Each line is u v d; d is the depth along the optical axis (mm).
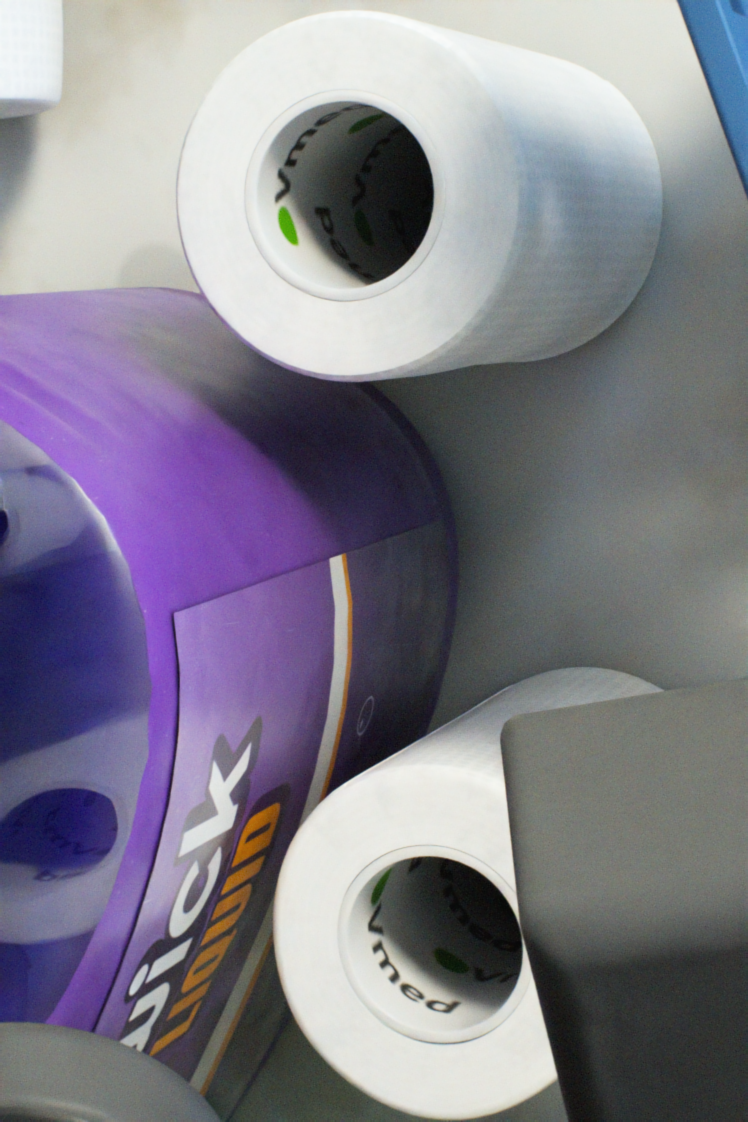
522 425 369
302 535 312
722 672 364
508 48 322
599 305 342
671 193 358
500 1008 301
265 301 300
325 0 372
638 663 368
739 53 240
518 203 289
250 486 304
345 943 306
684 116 356
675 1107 64
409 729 360
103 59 385
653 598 366
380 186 340
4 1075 60
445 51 289
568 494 368
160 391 308
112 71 384
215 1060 349
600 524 367
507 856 298
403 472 352
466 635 376
